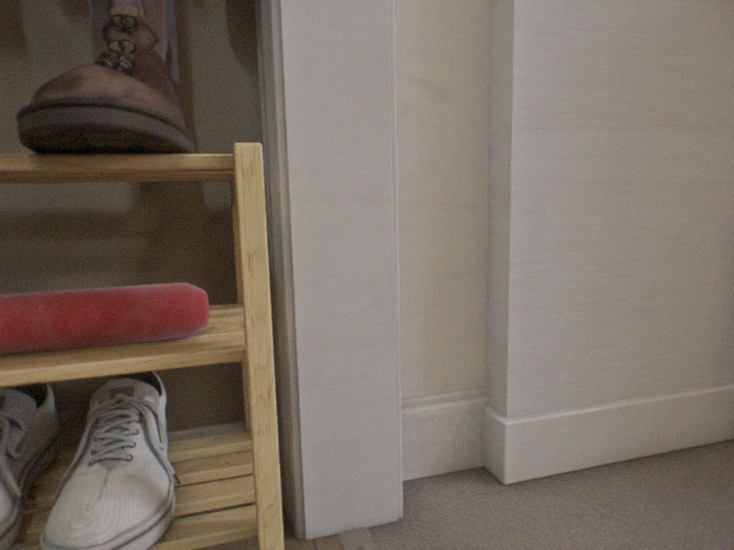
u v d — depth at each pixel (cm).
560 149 67.8
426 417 72.8
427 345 72.9
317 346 57.7
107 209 58.9
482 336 75.2
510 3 63.9
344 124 55.1
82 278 59.2
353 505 61.8
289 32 52.2
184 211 61.2
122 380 52.1
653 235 74.1
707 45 72.1
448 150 69.7
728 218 77.6
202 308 43.5
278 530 40.7
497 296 71.6
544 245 69.1
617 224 72.0
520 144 66.0
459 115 69.4
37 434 52.0
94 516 37.2
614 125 69.6
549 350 71.8
